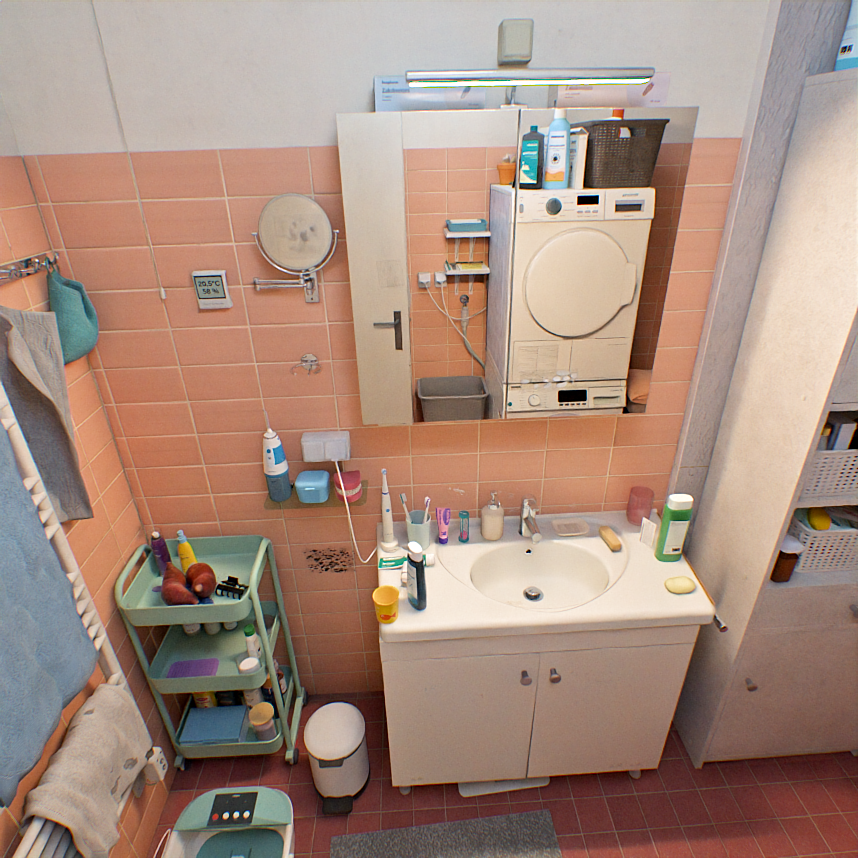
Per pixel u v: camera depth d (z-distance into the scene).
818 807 1.669
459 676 1.435
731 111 1.233
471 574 1.548
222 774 1.805
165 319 1.379
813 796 1.698
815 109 1.150
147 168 1.219
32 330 1.124
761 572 1.405
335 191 1.262
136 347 1.409
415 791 1.745
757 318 1.377
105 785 1.203
